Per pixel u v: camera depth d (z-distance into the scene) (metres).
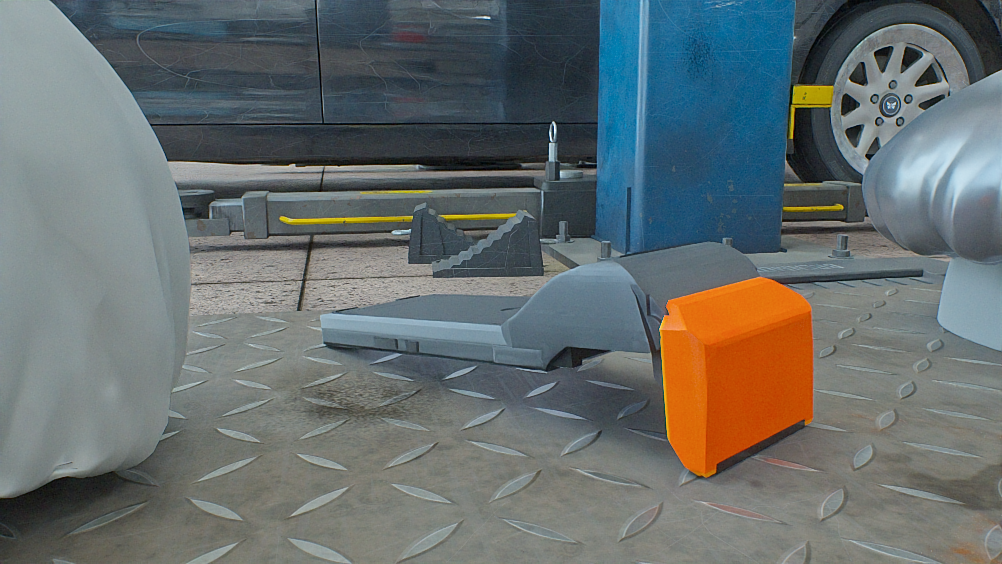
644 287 0.289
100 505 0.262
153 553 0.233
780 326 0.304
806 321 0.318
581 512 0.257
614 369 0.401
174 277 0.315
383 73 2.228
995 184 0.376
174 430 0.323
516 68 2.286
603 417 0.337
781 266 1.414
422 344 0.376
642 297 0.288
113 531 0.246
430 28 2.212
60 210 0.245
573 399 0.358
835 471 0.286
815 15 2.372
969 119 0.401
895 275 1.388
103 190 0.256
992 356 0.421
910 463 0.292
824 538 0.241
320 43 2.168
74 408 0.247
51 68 0.248
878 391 0.368
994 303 0.431
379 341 0.399
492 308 0.397
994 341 0.432
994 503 0.262
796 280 1.342
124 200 0.263
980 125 0.393
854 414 0.340
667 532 0.245
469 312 0.390
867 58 2.498
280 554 0.233
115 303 0.258
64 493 0.270
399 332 0.389
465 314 0.385
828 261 1.465
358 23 2.175
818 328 0.477
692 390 0.276
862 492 0.270
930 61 2.540
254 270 1.597
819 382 0.381
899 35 2.487
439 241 1.657
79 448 0.250
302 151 2.259
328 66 2.194
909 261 1.546
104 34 2.065
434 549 0.236
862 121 2.562
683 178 1.608
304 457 0.298
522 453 0.302
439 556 0.232
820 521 0.251
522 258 1.533
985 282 0.438
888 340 0.451
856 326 0.481
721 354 0.278
